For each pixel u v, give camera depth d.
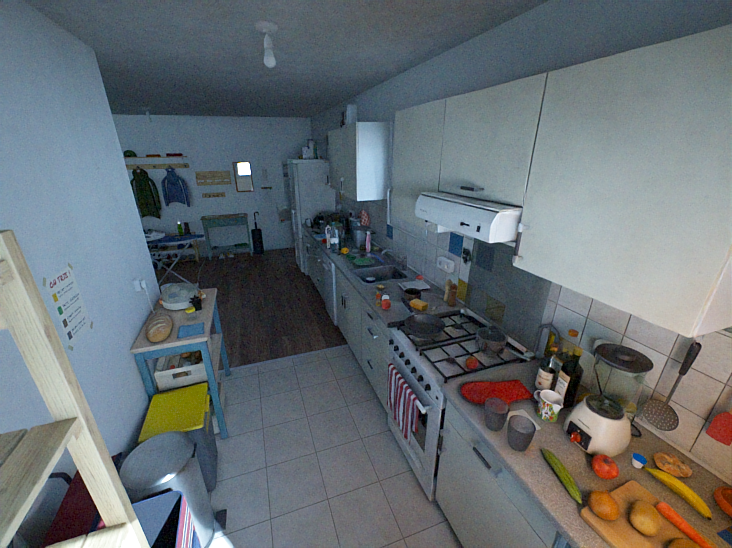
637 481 1.021
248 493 1.897
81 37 1.711
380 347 2.279
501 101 1.268
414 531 1.696
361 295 2.411
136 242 2.174
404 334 1.924
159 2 1.327
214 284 4.914
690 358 1.006
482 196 1.441
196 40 1.782
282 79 2.774
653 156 0.825
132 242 2.102
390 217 3.198
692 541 0.846
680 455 1.105
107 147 1.916
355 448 2.174
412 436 1.879
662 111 0.795
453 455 1.508
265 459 2.106
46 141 1.316
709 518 0.898
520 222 1.264
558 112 1.051
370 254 3.231
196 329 2.003
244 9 1.404
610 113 0.906
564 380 1.278
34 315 0.526
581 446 1.119
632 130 0.861
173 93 3.350
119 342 1.715
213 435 2.047
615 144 0.904
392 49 1.992
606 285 0.979
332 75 2.654
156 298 2.427
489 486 1.272
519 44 1.529
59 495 1.104
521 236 1.263
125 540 0.717
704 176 0.739
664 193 0.813
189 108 4.493
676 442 1.132
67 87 1.546
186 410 1.789
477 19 1.549
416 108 1.864
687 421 1.093
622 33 1.129
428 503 1.829
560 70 1.026
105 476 0.672
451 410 1.471
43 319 0.542
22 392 1.005
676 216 0.797
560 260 1.116
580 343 1.428
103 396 1.478
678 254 0.803
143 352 1.870
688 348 1.064
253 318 3.892
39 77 1.330
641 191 0.860
